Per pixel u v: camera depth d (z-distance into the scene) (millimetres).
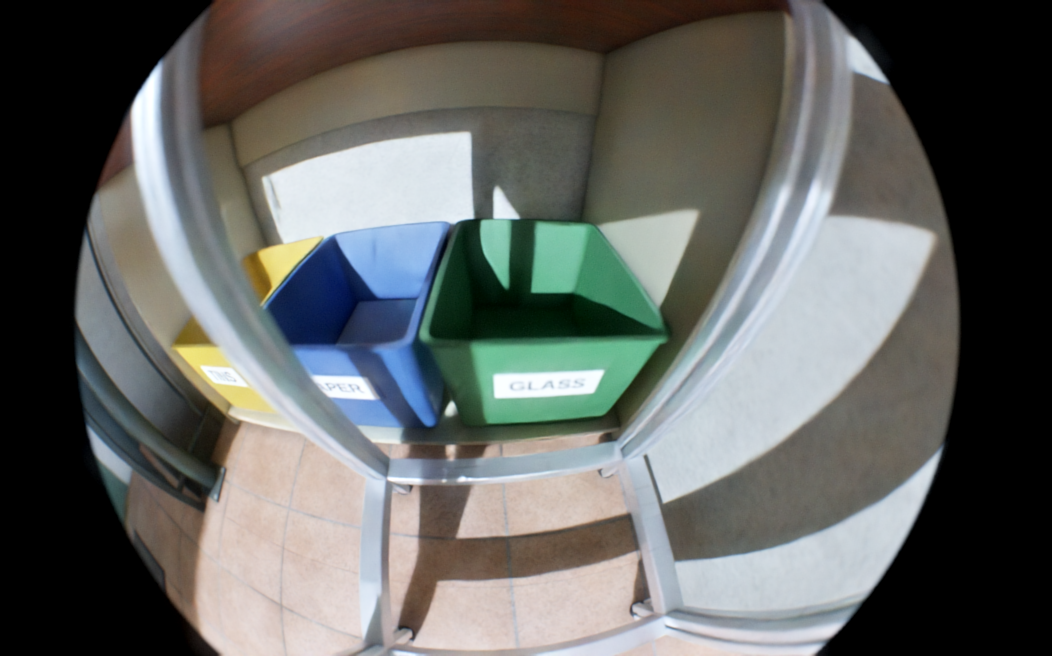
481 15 222
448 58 367
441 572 319
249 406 413
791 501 129
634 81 312
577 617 258
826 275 123
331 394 360
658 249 362
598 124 497
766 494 168
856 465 65
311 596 208
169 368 460
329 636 150
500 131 523
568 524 401
